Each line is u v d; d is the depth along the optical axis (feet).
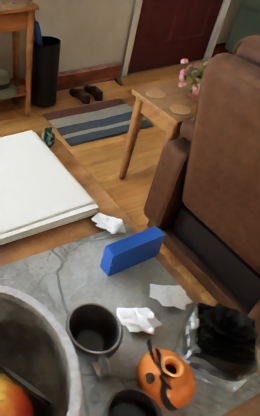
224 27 11.685
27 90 8.903
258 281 4.961
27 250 3.047
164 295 2.698
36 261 2.961
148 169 7.918
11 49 9.252
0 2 7.775
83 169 3.842
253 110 3.652
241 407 2.205
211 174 4.668
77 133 8.848
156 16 10.422
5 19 7.639
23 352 2.314
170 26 10.868
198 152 4.718
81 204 3.337
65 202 3.352
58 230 3.214
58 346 1.987
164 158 5.622
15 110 9.630
